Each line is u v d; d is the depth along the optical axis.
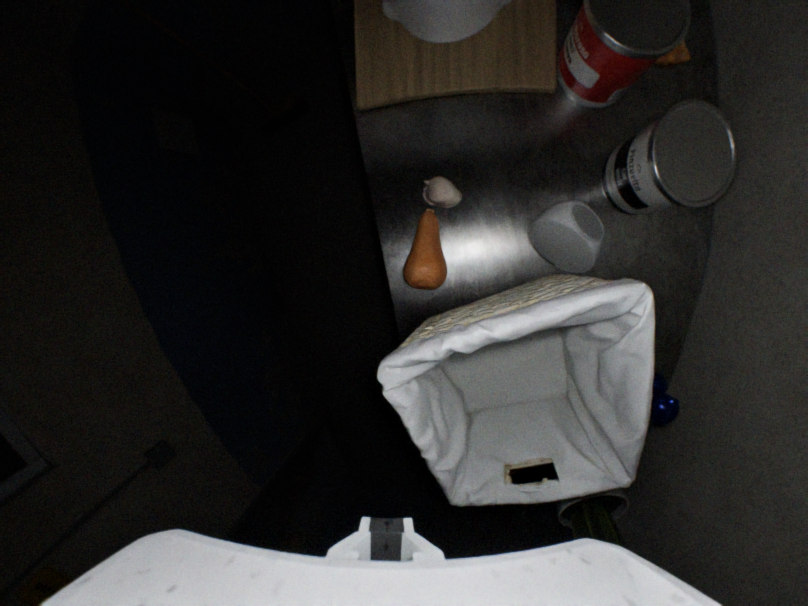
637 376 0.162
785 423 0.120
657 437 0.358
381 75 0.205
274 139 0.916
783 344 0.124
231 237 1.030
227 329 1.052
